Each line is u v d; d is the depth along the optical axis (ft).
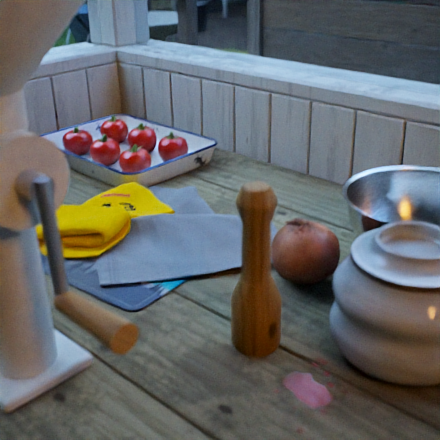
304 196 3.037
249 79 3.460
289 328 2.066
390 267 1.724
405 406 1.729
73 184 3.233
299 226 2.204
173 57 3.841
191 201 2.830
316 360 1.915
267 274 1.858
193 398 1.774
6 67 1.376
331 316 1.924
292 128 3.365
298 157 3.403
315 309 2.163
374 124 3.012
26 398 1.758
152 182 3.158
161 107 4.051
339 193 3.061
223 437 1.639
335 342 1.889
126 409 1.740
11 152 1.452
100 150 3.345
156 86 4.017
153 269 2.392
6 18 1.243
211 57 3.809
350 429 1.655
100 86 4.152
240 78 3.503
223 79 3.594
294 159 3.427
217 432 1.655
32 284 1.720
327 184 3.166
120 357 1.947
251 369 1.883
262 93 3.429
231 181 3.228
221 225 2.630
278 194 3.065
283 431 1.654
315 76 3.304
